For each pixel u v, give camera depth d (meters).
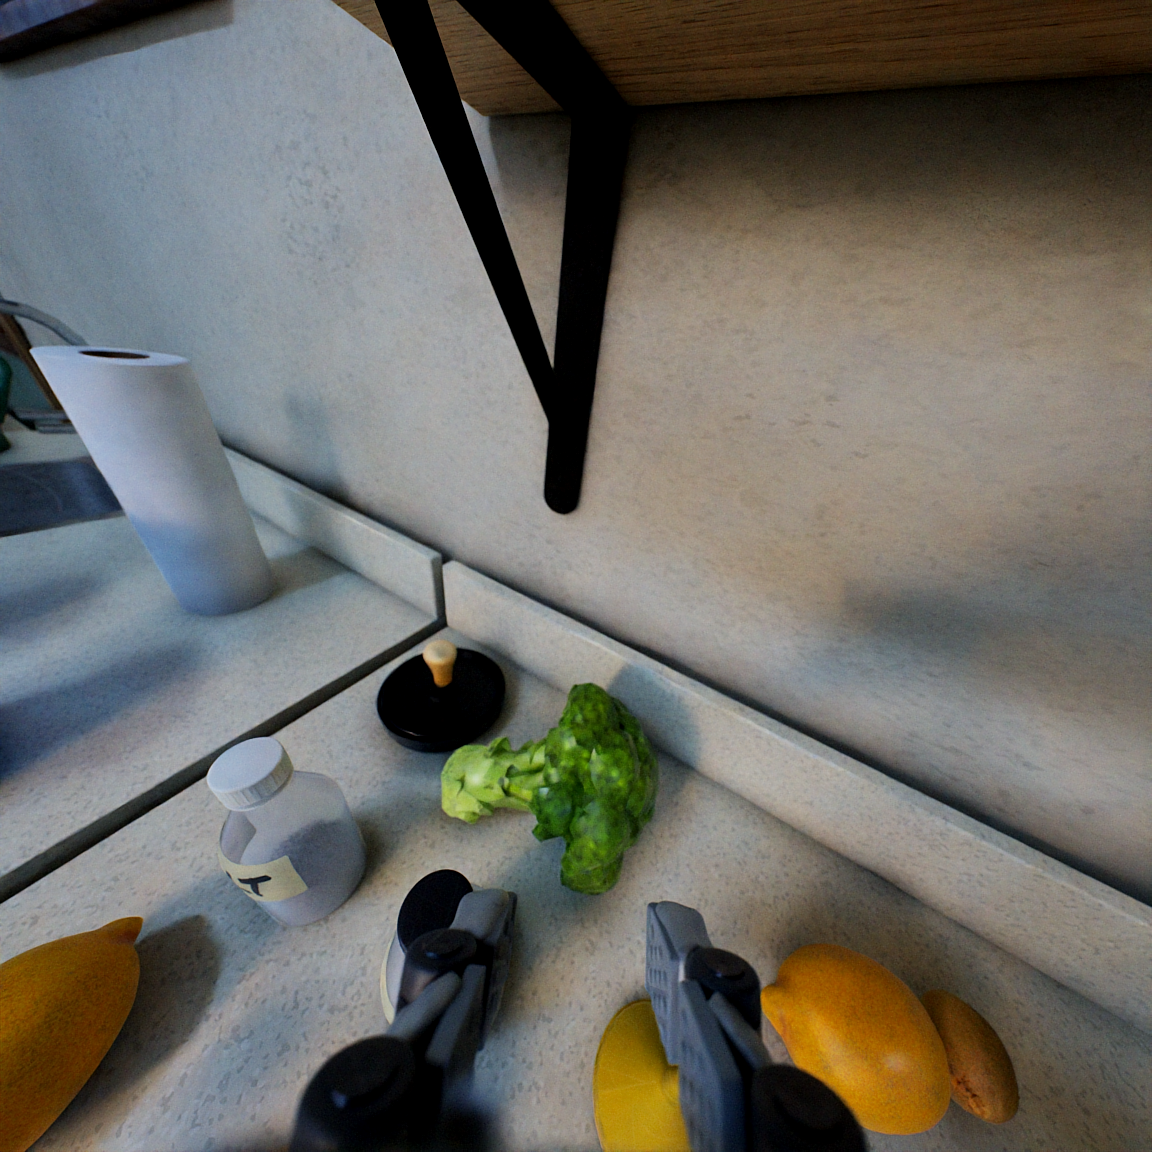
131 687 0.379
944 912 0.318
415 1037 0.053
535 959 0.260
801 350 0.242
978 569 0.245
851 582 0.285
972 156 0.180
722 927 0.291
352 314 0.422
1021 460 0.214
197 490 0.406
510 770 0.295
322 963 0.243
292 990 0.232
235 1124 0.193
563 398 0.331
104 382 0.331
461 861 0.300
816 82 0.184
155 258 0.575
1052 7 0.132
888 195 0.198
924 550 0.255
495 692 0.417
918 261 0.202
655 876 0.312
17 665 0.380
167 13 0.374
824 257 0.219
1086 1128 0.235
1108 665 0.233
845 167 0.201
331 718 0.384
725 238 0.237
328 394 0.506
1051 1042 0.265
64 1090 0.174
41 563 0.504
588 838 0.236
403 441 0.471
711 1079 0.052
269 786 0.195
